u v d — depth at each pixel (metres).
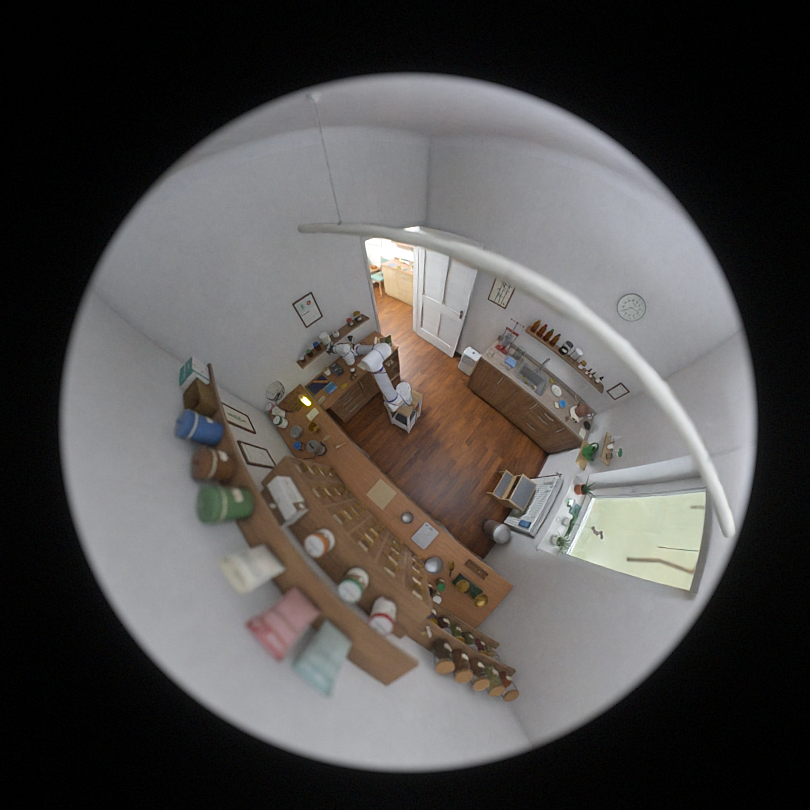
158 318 0.511
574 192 0.510
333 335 1.935
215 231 0.485
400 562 1.000
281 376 1.807
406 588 0.744
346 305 1.855
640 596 0.313
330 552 0.794
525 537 1.677
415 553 1.265
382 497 1.598
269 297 1.145
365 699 0.226
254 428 1.396
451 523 2.261
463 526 2.238
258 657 0.191
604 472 1.233
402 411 2.092
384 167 0.802
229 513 0.462
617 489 1.131
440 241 0.481
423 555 1.394
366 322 2.302
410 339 3.489
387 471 2.551
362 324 2.273
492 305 2.044
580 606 0.592
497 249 1.417
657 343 0.778
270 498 0.778
